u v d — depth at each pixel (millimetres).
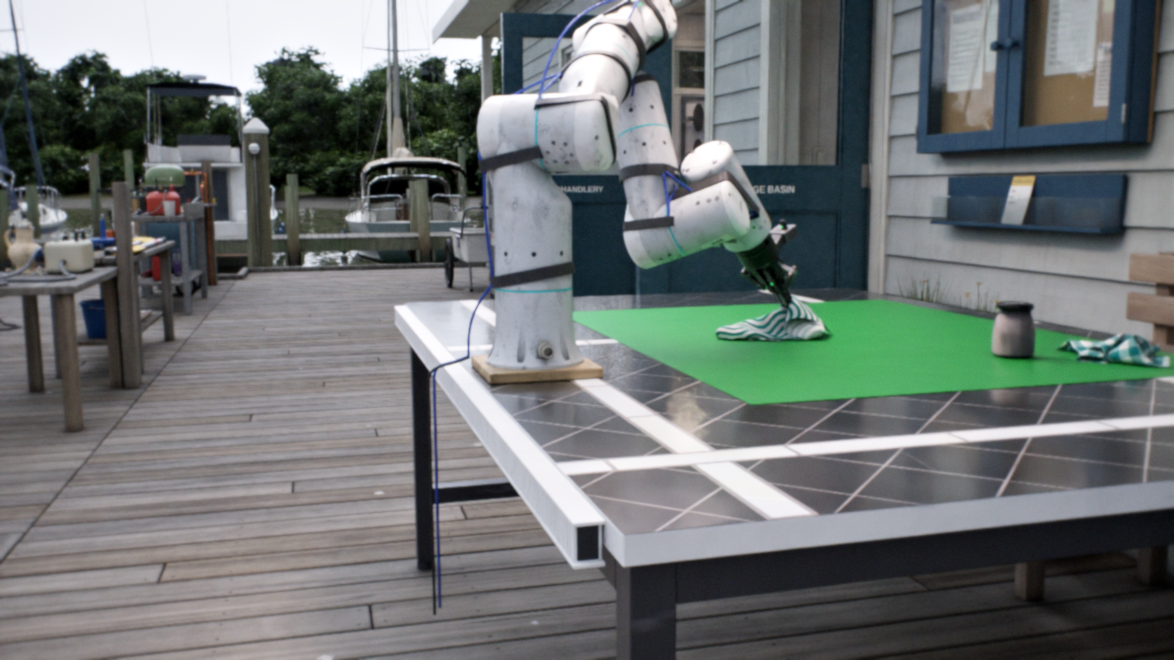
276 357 6249
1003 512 993
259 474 3687
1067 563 2778
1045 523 1020
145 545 2957
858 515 950
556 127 1552
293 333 7288
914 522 967
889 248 3957
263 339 7004
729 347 1913
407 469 3742
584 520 936
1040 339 1990
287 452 3991
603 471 1087
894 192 3918
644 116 1850
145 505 3331
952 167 3547
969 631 2357
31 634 2368
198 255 10551
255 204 12628
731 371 1664
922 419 1320
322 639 2335
